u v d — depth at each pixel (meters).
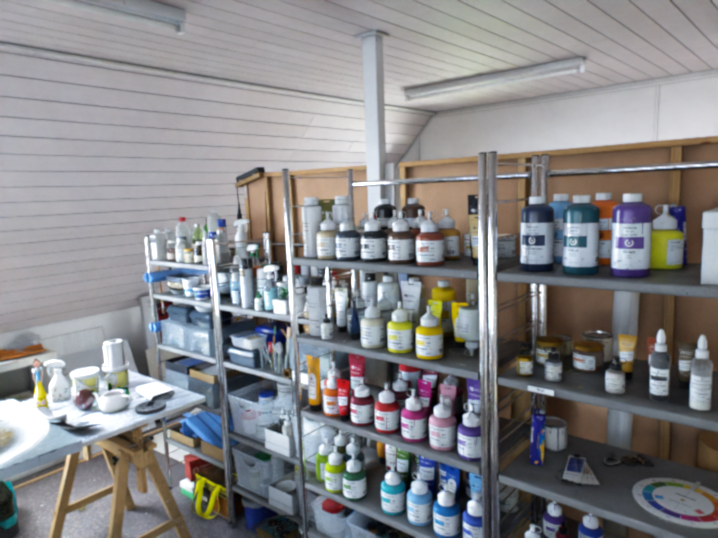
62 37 2.417
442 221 1.830
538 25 2.503
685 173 1.829
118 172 3.422
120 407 2.667
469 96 4.381
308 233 2.059
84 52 2.667
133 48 2.616
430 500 1.895
